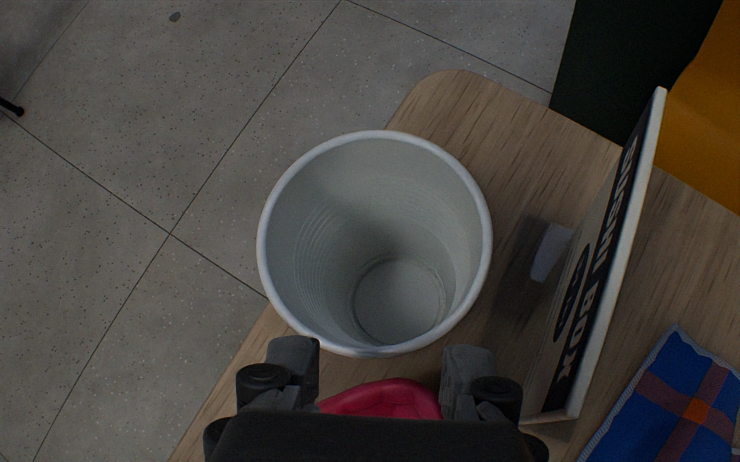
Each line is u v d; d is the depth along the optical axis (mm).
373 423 62
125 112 1264
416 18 1248
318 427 61
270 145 1195
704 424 266
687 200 319
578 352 169
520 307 313
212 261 1135
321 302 273
